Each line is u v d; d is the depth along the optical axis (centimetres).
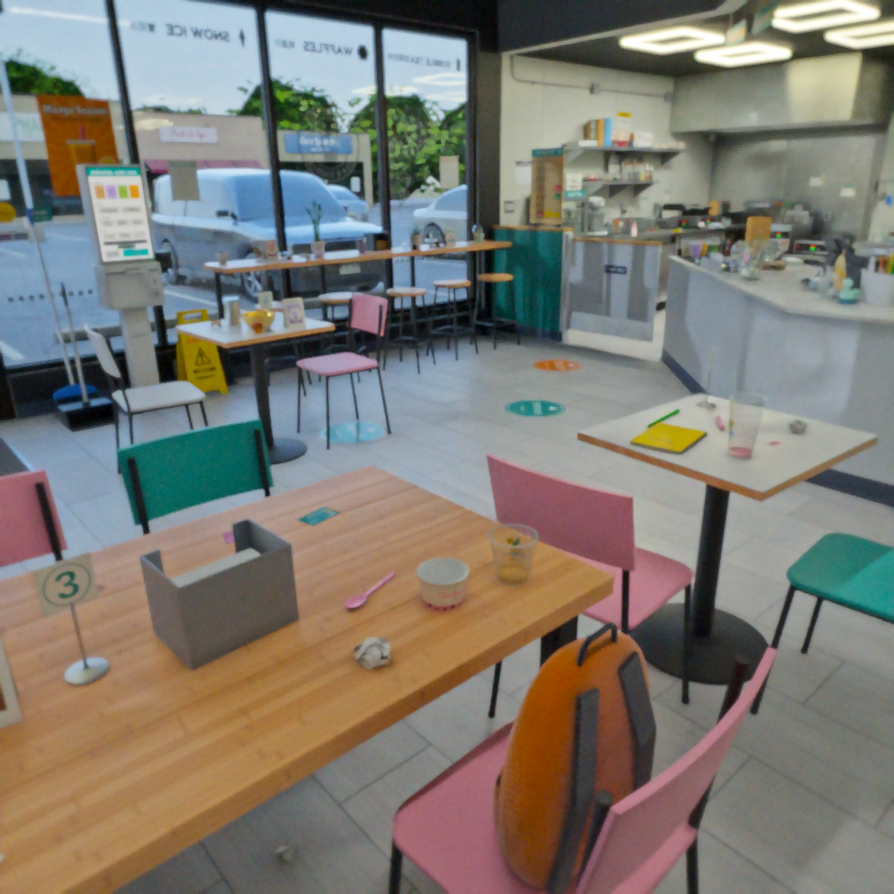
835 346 338.0
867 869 159.8
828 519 323.6
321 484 181.6
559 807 96.4
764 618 251.6
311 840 169.1
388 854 165.2
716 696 214.0
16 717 101.8
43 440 442.6
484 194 704.6
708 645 232.3
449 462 397.0
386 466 392.8
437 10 616.5
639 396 512.7
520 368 595.3
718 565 225.7
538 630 124.8
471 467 389.6
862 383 333.0
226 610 114.0
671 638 237.0
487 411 484.6
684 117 852.4
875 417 332.3
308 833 170.9
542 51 669.1
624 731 104.5
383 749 196.0
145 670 112.6
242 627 117.0
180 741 98.0
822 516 326.6
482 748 134.3
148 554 117.4
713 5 514.2
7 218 456.1
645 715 106.1
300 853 165.8
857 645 236.2
